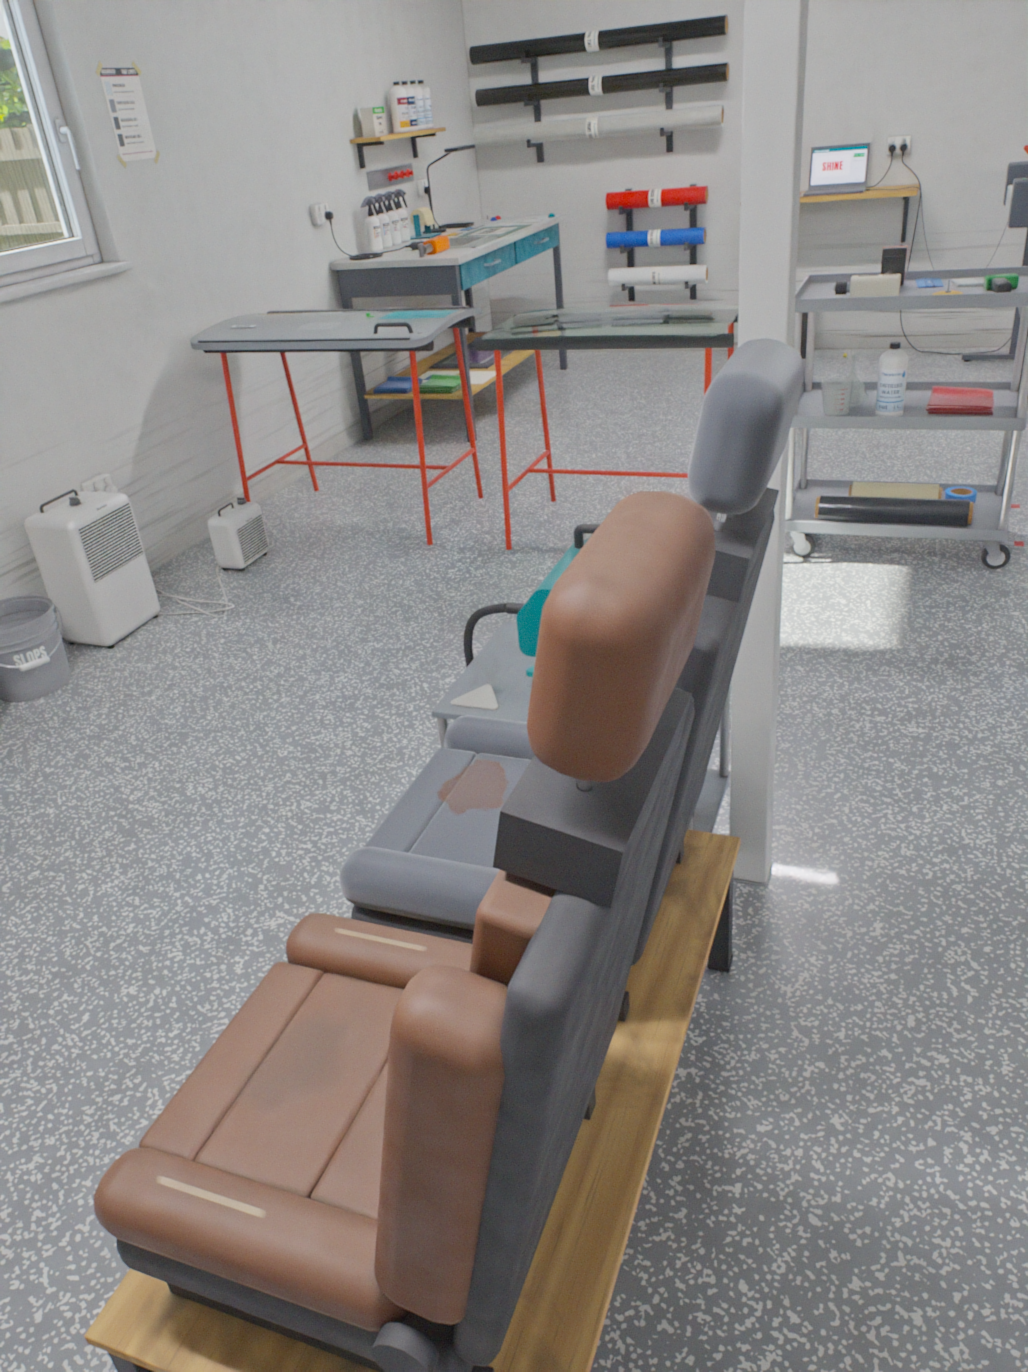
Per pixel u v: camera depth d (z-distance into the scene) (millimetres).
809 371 3757
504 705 2105
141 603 3668
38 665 3230
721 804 2335
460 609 3602
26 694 3279
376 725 2972
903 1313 1456
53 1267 1629
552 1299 1219
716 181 6183
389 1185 901
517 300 6965
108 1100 1900
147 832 2617
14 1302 1586
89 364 3766
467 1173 847
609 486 4575
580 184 6464
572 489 4585
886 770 2565
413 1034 786
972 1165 1639
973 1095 1748
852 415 3490
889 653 3068
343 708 3074
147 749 2970
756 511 1343
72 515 3386
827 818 2422
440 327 3789
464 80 6350
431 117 5712
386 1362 1017
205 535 4456
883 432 4888
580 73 6162
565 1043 771
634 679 707
